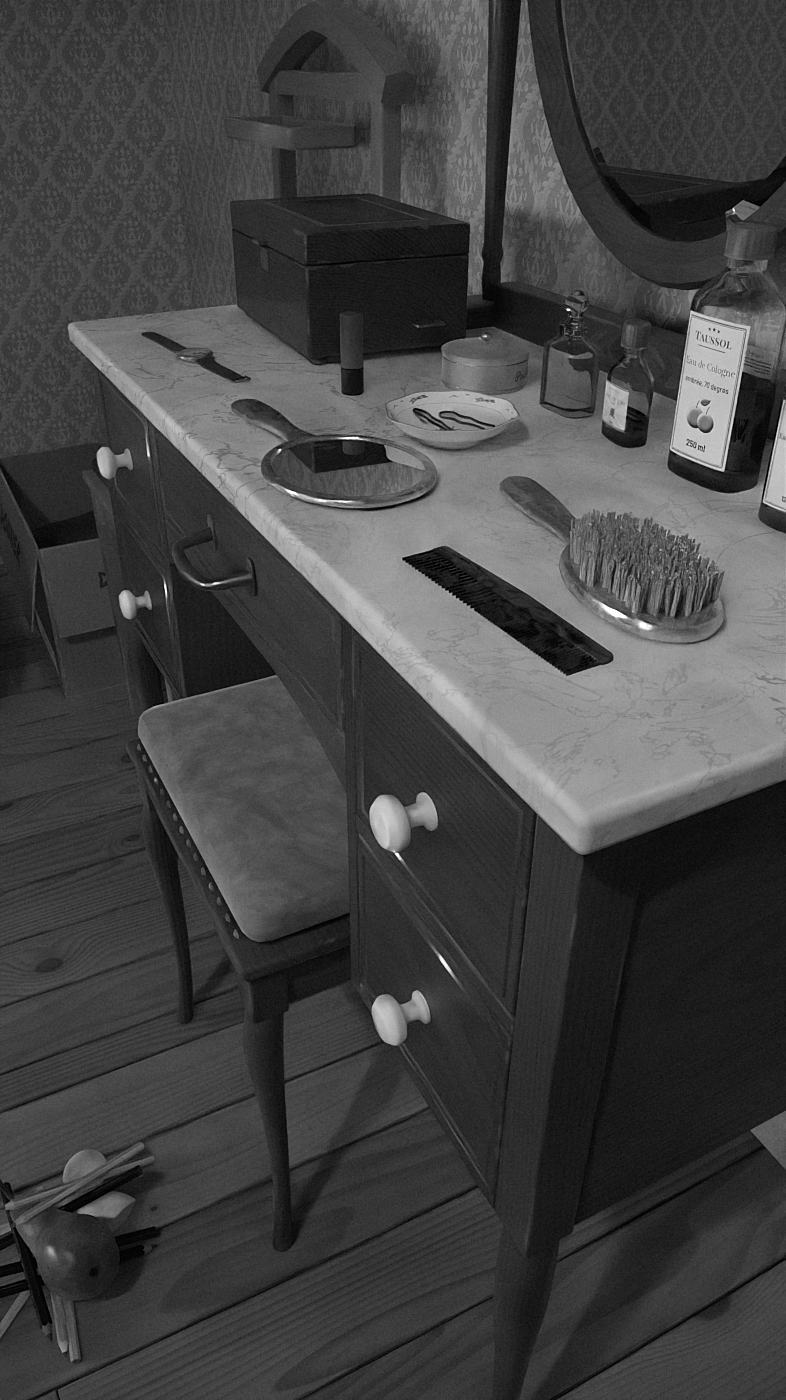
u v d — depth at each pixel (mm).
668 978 524
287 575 685
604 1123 573
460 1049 615
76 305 2152
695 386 661
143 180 2091
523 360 858
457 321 960
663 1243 1016
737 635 514
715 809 466
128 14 1932
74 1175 1030
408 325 943
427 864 589
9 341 2126
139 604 1120
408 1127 1128
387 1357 926
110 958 1336
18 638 2047
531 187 1085
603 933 467
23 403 2201
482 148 1145
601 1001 496
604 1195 622
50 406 2230
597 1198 619
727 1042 594
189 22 1852
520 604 536
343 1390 902
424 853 589
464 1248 1013
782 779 443
